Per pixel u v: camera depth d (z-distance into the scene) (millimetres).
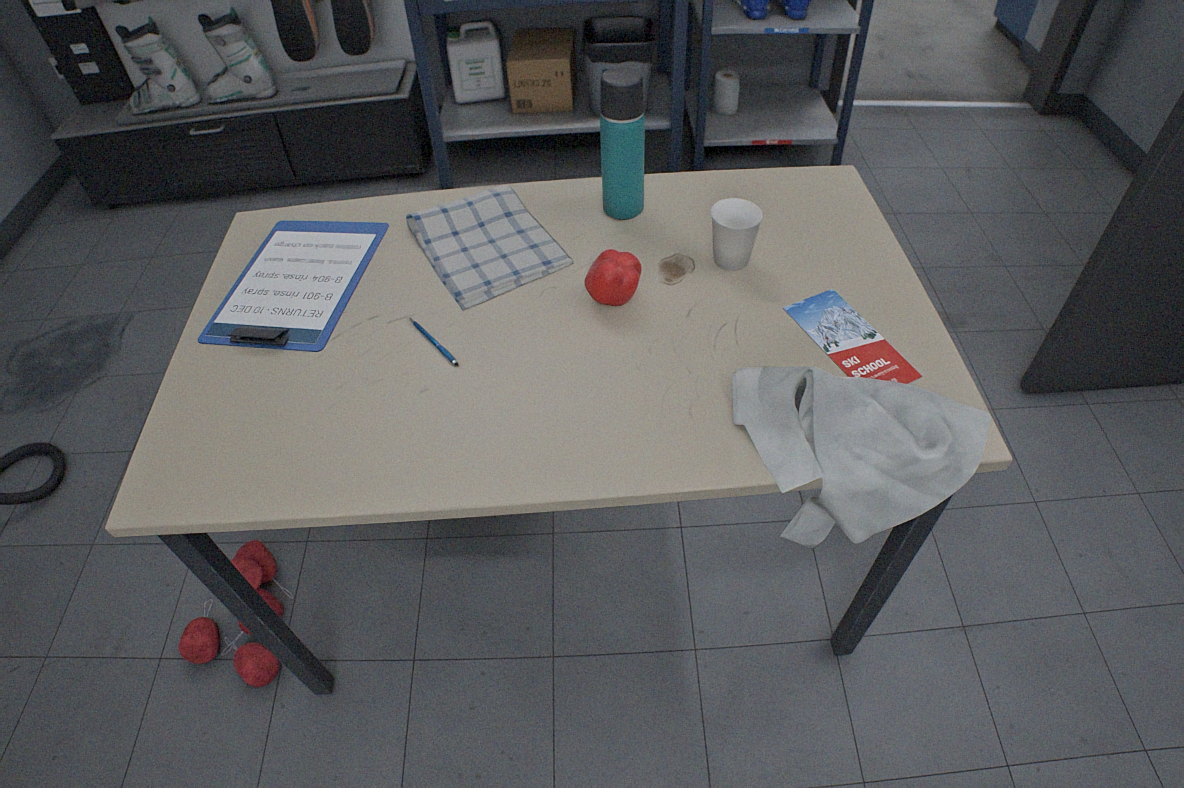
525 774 1351
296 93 2482
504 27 2654
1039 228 2405
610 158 1159
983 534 1644
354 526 1730
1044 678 1412
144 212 2691
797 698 1425
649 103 2576
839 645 1434
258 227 1290
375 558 1672
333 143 2551
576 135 2868
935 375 992
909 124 2880
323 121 2481
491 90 2603
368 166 2633
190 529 887
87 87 2537
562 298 1121
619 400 984
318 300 1138
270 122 2455
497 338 1070
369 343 1075
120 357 2153
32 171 2705
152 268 2445
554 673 1484
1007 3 3405
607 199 1227
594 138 2847
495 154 2798
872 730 1372
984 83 3136
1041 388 1892
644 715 1419
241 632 1555
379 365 1044
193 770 1357
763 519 1703
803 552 1641
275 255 1223
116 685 1473
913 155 2720
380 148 2578
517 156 2780
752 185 1306
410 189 2665
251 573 1524
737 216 1142
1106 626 1475
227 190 2670
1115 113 2694
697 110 2485
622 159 1153
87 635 1550
